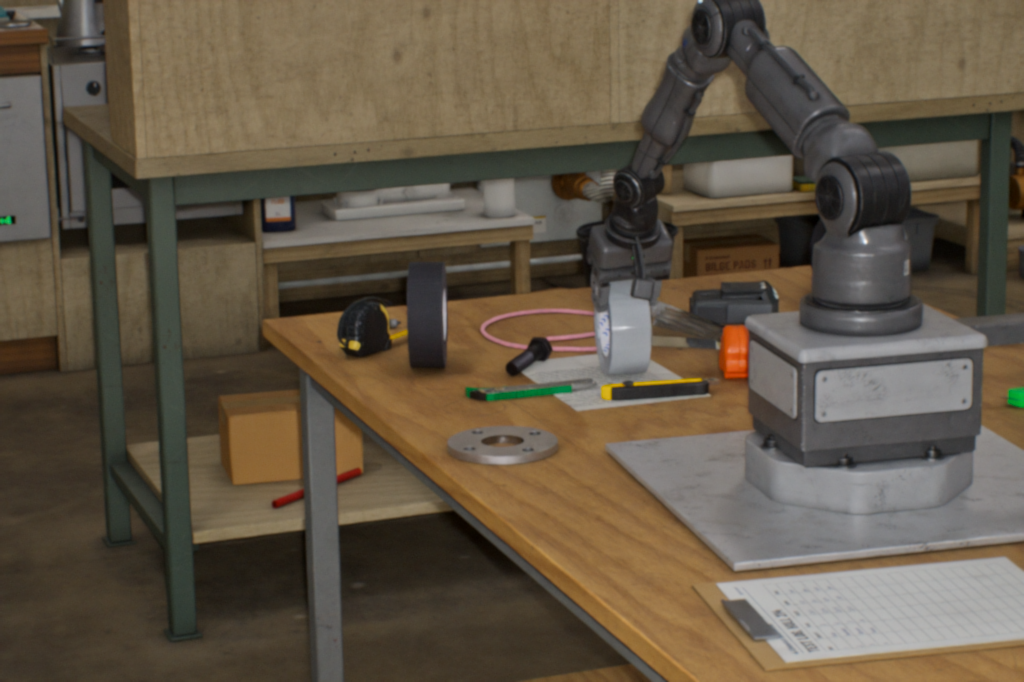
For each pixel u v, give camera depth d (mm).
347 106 4336
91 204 4843
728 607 2241
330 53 4303
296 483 4735
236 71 4251
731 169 7015
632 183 2959
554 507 2598
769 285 3416
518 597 4669
